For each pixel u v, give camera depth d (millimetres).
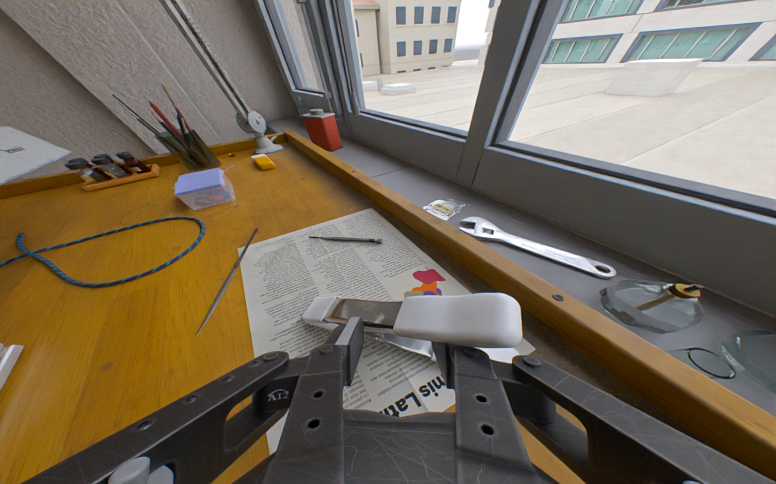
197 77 909
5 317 203
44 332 188
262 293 205
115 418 138
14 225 333
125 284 225
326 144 696
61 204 379
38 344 180
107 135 905
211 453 55
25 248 279
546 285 162
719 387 110
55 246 276
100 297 214
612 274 271
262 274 224
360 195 338
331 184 374
